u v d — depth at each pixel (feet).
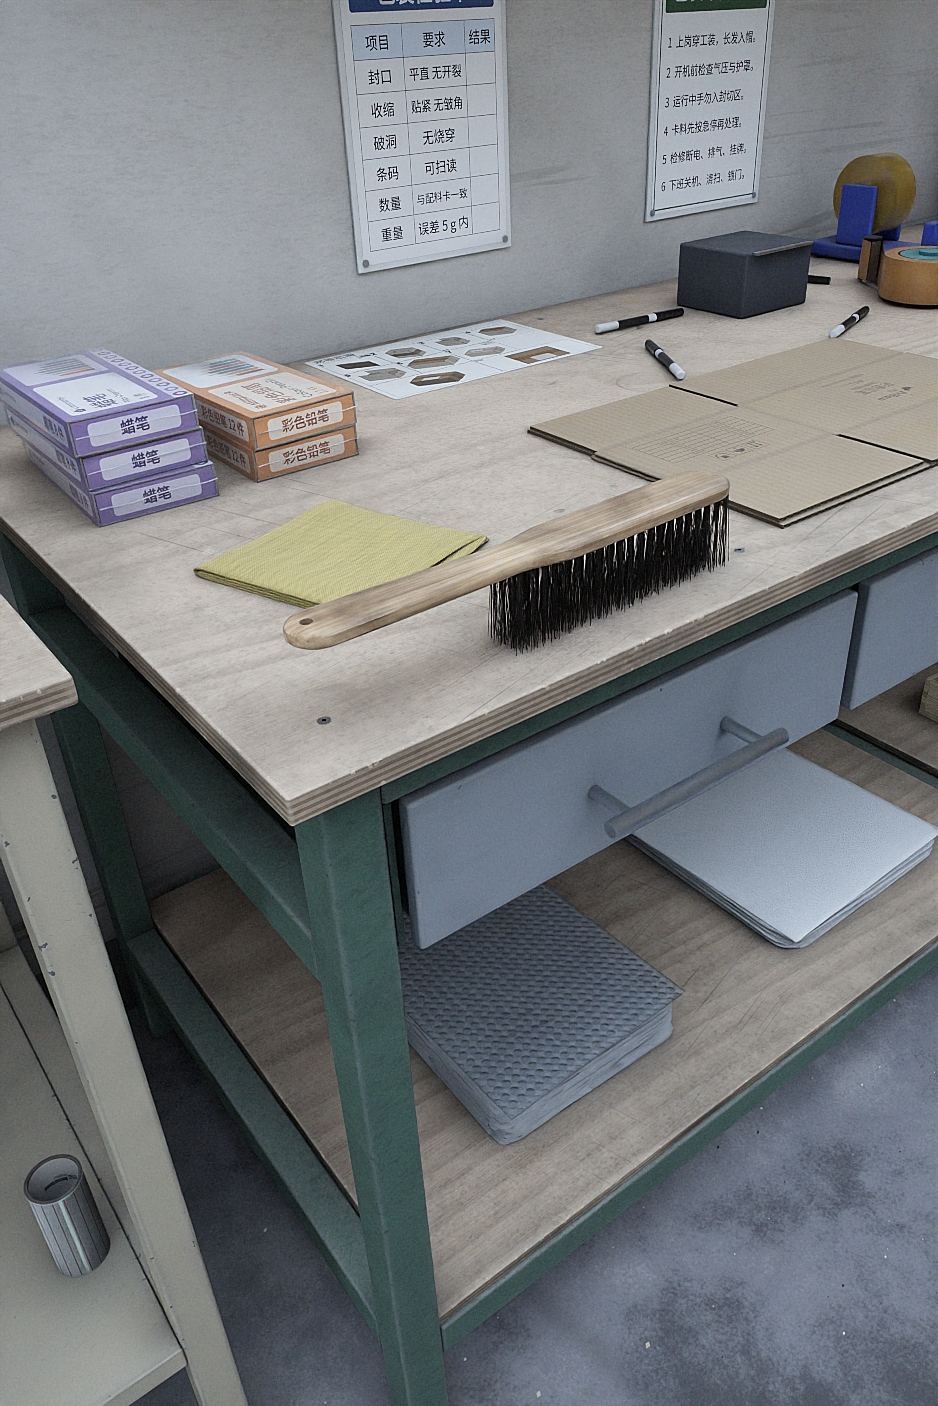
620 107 4.427
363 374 3.818
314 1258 3.818
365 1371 3.492
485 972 3.853
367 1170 2.542
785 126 5.021
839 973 4.010
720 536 2.366
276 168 3.685
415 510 2.752
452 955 3.929
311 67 3.617
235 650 2.172
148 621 2.293
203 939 4.289
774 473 2.804
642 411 3.276
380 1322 3.007
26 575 3.502
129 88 3.315
